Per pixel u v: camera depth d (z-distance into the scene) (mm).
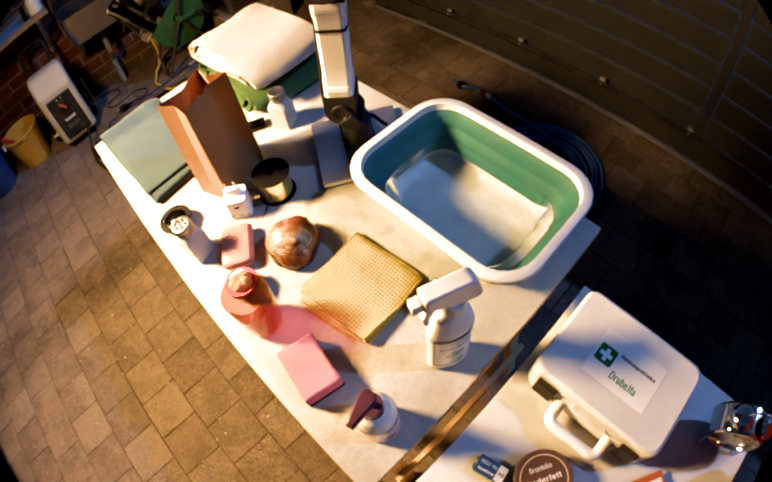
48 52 2039
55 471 1304
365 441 630
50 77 2009
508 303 732
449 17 2401
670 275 1553
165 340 1599
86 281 1786
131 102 2472
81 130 2303
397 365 692
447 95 2214
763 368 1284
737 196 1716
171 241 869
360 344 717
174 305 1682
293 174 936
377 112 1001
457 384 666
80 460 1335
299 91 1079
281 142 996
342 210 871
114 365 1552
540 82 2225
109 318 1671
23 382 1519
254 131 1027
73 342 1618
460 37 2499
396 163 841
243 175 922
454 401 652
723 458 519
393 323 732
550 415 572
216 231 872
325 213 871
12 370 1552
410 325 728
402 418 645
